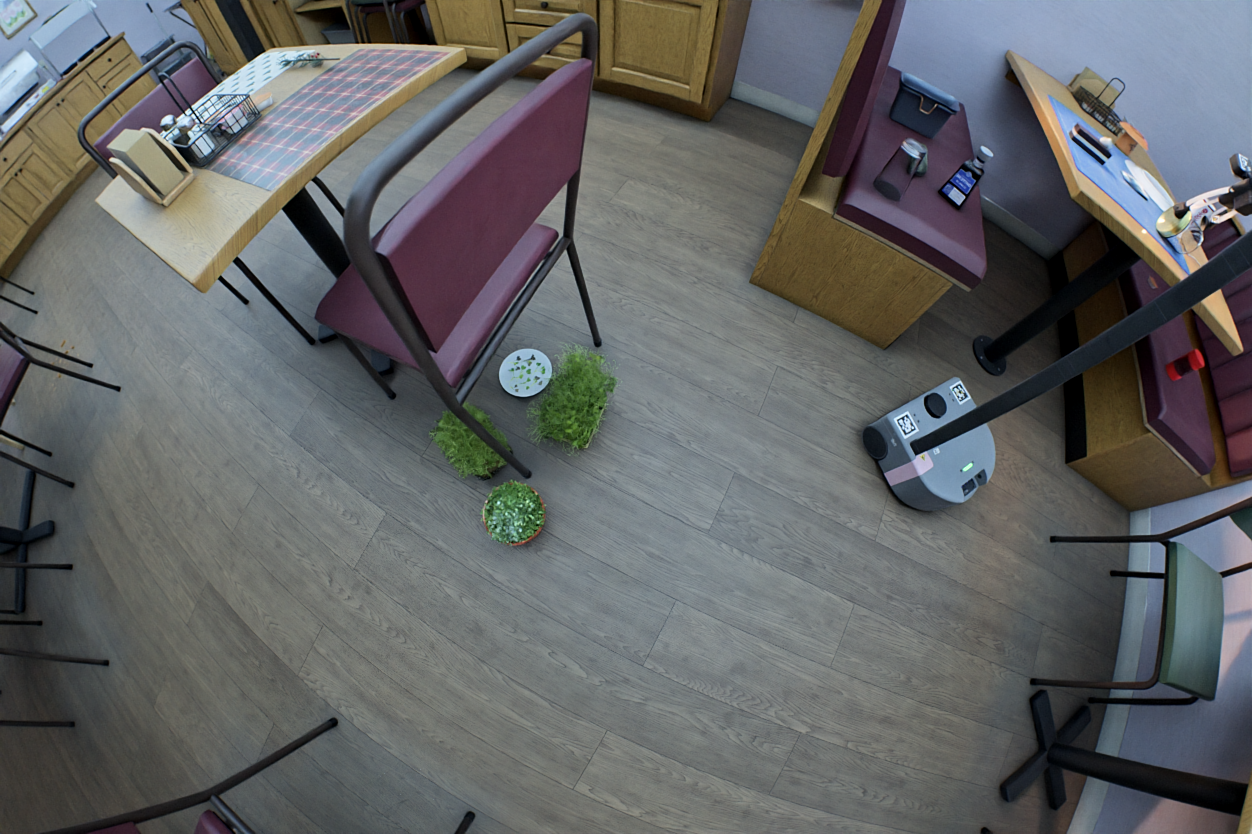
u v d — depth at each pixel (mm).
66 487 956
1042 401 1179
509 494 926
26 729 542
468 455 974
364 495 1027
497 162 402
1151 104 663
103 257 1446
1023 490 1053
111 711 686
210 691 782
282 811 680
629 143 1572
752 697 866
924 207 870
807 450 1098
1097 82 727
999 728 783
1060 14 683
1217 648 412
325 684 836
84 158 1761
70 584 821
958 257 826
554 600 950
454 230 399
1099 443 951
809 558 991
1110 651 825
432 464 1065
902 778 760
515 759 802
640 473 1069
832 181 984
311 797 710
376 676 857
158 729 703
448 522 1011
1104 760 521
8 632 676
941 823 692
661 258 1329
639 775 795
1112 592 903
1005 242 1493
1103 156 585
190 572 906
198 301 1281
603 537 1008
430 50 579
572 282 1286
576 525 1018
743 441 1105
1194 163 663
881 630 917
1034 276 1425
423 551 981
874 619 929
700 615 942
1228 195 304
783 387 1166
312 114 508
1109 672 797
